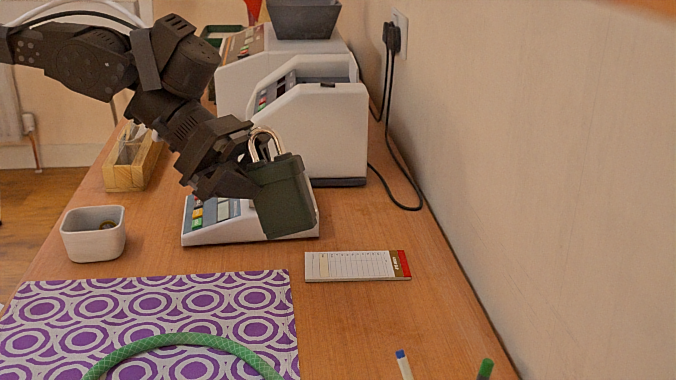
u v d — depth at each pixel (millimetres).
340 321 814
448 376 722
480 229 898
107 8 2501
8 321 809
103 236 918
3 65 2968
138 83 753
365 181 1176
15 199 2926
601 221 565
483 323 812
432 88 1133
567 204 629
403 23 1308
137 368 730
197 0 3021
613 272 548
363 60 1946
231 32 2163
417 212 1094
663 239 476
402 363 539
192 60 663
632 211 515
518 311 768
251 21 2865
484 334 792
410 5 1281
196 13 3045
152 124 687
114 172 1143
